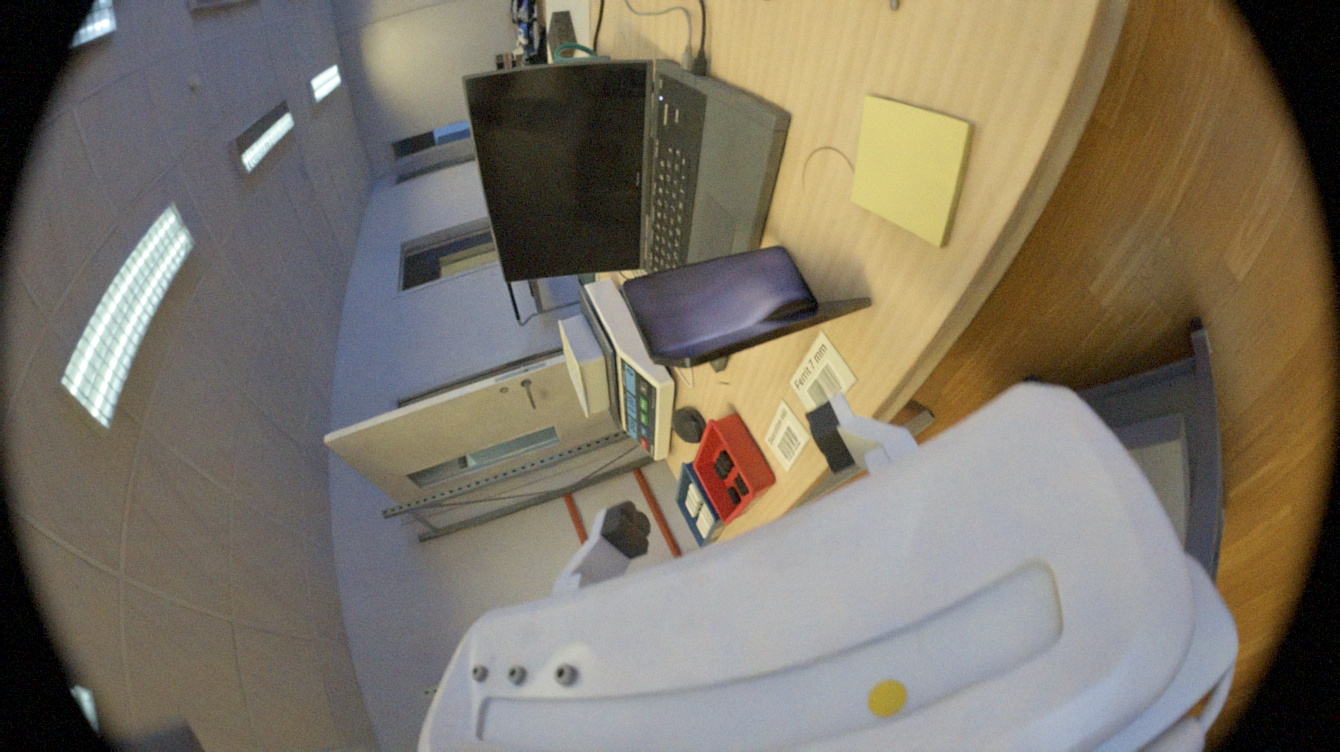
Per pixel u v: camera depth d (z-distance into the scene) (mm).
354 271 3518
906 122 184
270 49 1551
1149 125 265
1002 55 117
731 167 350
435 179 4759
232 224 1446
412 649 1641
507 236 547
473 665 103
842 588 65
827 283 316
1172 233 301
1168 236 311
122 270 544
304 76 2292
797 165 297
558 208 530
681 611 83
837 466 121
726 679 63
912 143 187
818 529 80
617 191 527
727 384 551
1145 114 263
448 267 6491
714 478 654
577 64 379
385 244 3809
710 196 401
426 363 2859
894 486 75
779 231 350
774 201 341
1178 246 295
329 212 3087
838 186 267
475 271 3528
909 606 53
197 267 1115
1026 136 128
